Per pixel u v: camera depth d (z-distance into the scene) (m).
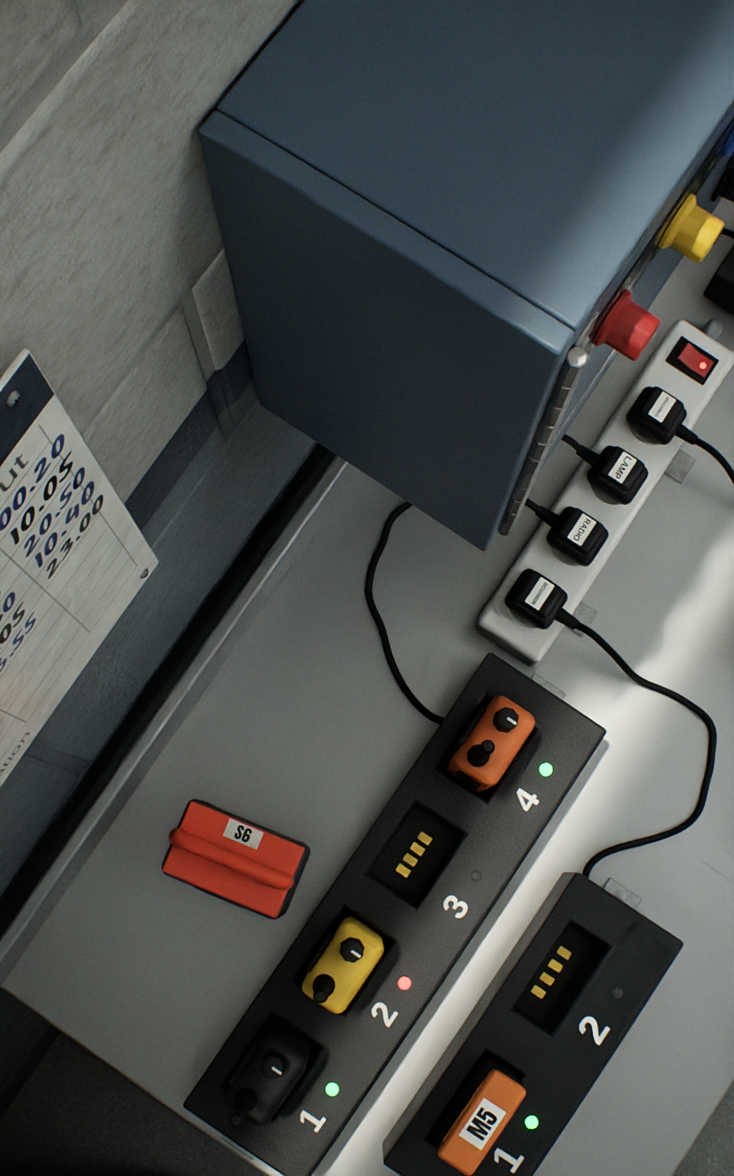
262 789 1.092
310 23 0.541
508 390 0.582
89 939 1.070
